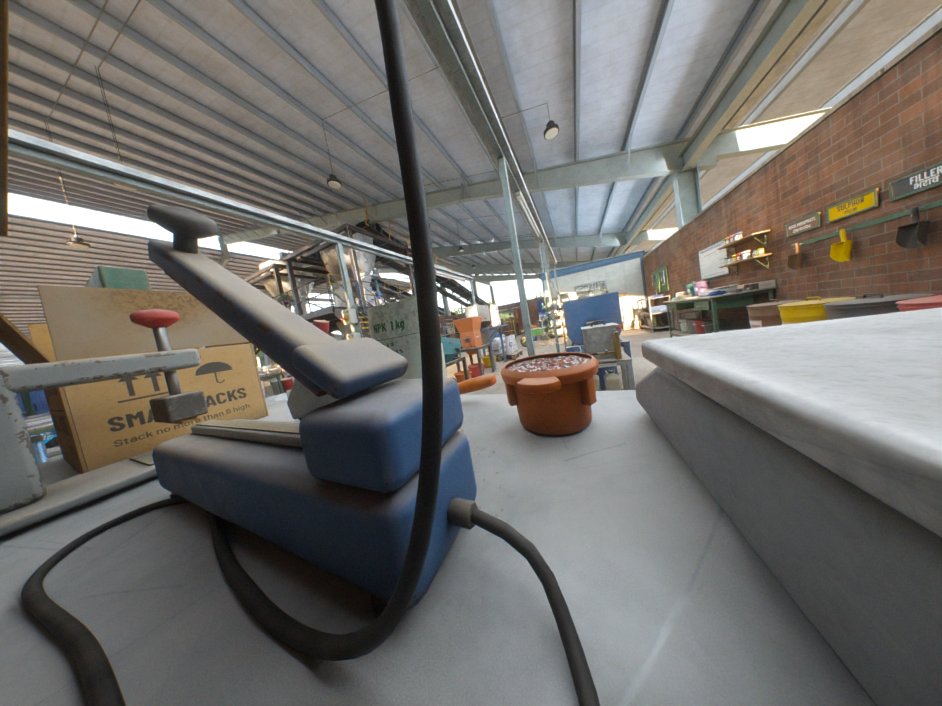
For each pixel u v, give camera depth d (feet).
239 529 0.670
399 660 0.337
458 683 0.306
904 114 5.378
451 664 0.324
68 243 20.014
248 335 0.607
